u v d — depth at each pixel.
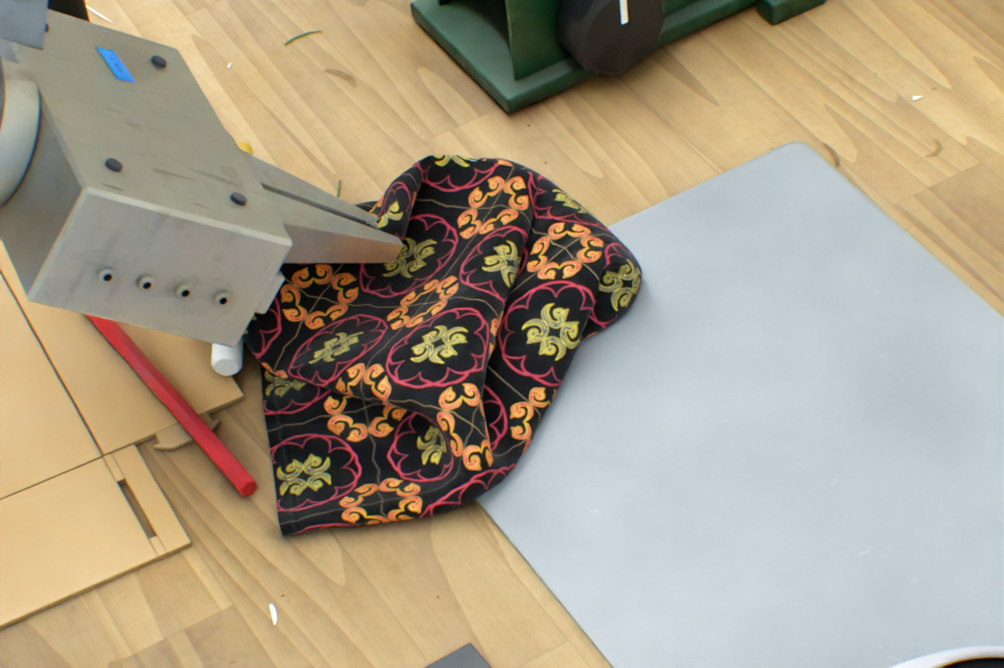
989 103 1.062
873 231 1.006
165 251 0.837
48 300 0.829
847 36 1.105
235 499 0.934
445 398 0.909
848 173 1.037
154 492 0.937
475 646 0.872
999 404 0.930
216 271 0.851
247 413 0.967
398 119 1.091
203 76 1.127
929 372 0.946
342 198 1.056
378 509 0.910
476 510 0.919
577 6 1.056
